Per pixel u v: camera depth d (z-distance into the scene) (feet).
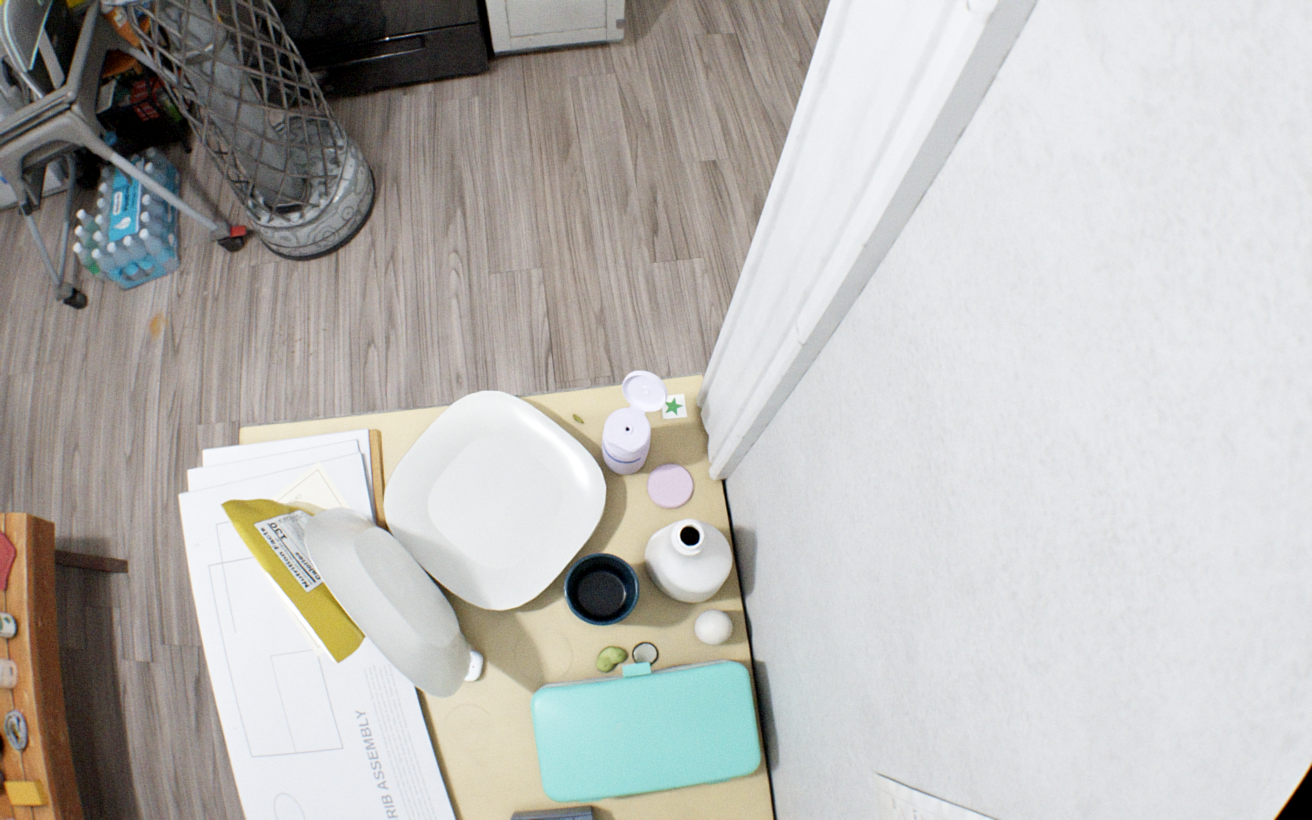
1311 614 0.341
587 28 7.215
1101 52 0.592
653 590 2.785
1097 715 0.651
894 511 1.312
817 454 1.764
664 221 6.913
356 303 6.559
